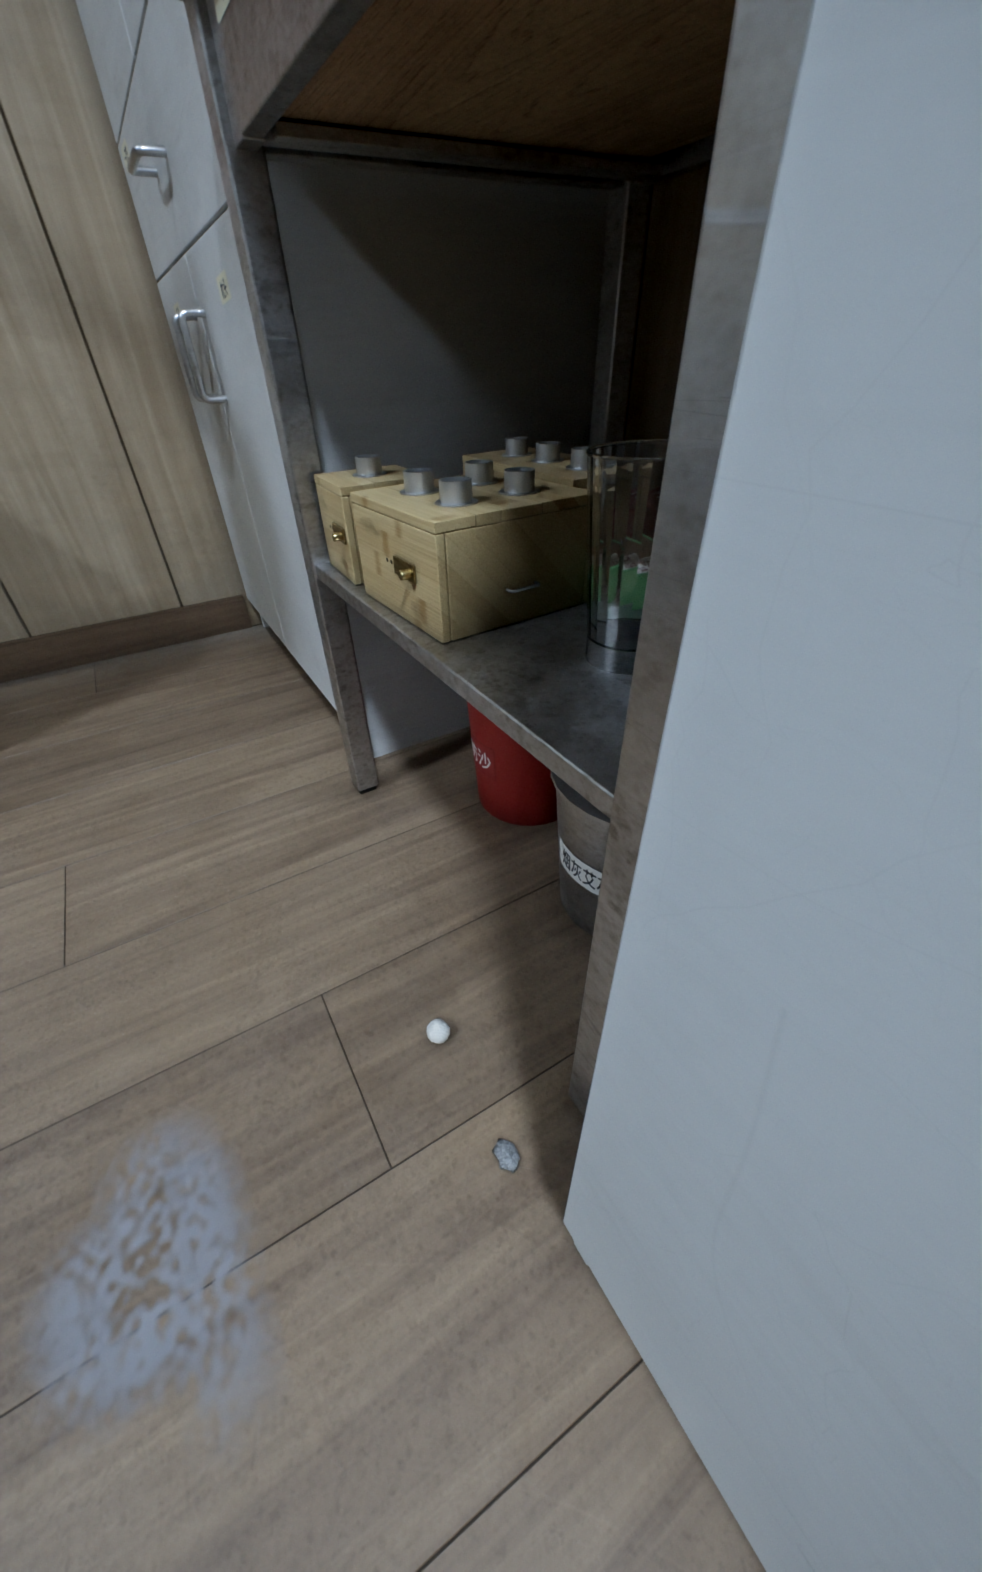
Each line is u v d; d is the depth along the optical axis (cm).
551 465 55.1
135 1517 31.3
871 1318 12.7
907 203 6.1
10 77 81.0
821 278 7.0
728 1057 14.1
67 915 66.5
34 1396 35.3
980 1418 10.9
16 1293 39.2
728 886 12.0
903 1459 13.4
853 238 6.6
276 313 49.4
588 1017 38.5
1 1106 49.3
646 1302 25.6
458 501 41.8
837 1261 13.1
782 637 9.1
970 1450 11.4
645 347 70.2
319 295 56.5
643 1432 33.1
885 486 7.2
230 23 36.3
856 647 8.1
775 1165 13.9
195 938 63.0
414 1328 37.0
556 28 31.3
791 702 9.3
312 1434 33.5
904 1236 11.1
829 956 10.4
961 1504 12.2
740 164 13.8
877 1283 12.2
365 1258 40.0
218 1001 56.7
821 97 6.4
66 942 63.3
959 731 7.4
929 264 6.1
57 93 83.7
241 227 45.6
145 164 76.5
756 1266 16.3
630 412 75.3
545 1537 30.3
